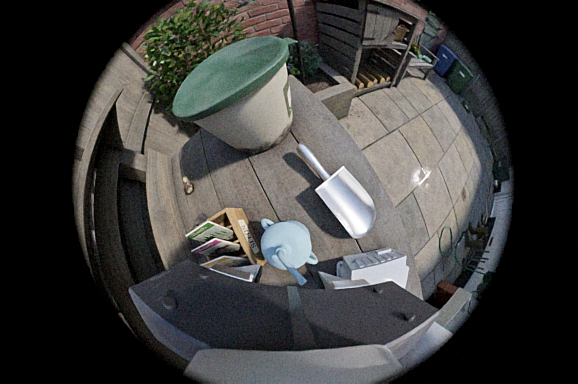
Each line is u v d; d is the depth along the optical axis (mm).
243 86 117
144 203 266
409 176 1021
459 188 845
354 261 207
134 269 119
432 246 833
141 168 225
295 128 307
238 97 125
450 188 886
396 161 1066
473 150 811
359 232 242
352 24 398
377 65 1115
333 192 268
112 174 108
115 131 96
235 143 243
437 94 1087
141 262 154
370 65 1171
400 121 1122
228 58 145
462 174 853
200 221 281
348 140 285
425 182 976
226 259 183
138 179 234
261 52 133
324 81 926
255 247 244
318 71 962
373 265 169
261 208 286
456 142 930
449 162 932
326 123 299
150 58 157
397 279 152
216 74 138
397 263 159
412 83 1184
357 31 428
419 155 1030
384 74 1020
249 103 152
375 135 1139
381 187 257
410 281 198
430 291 684
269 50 132
